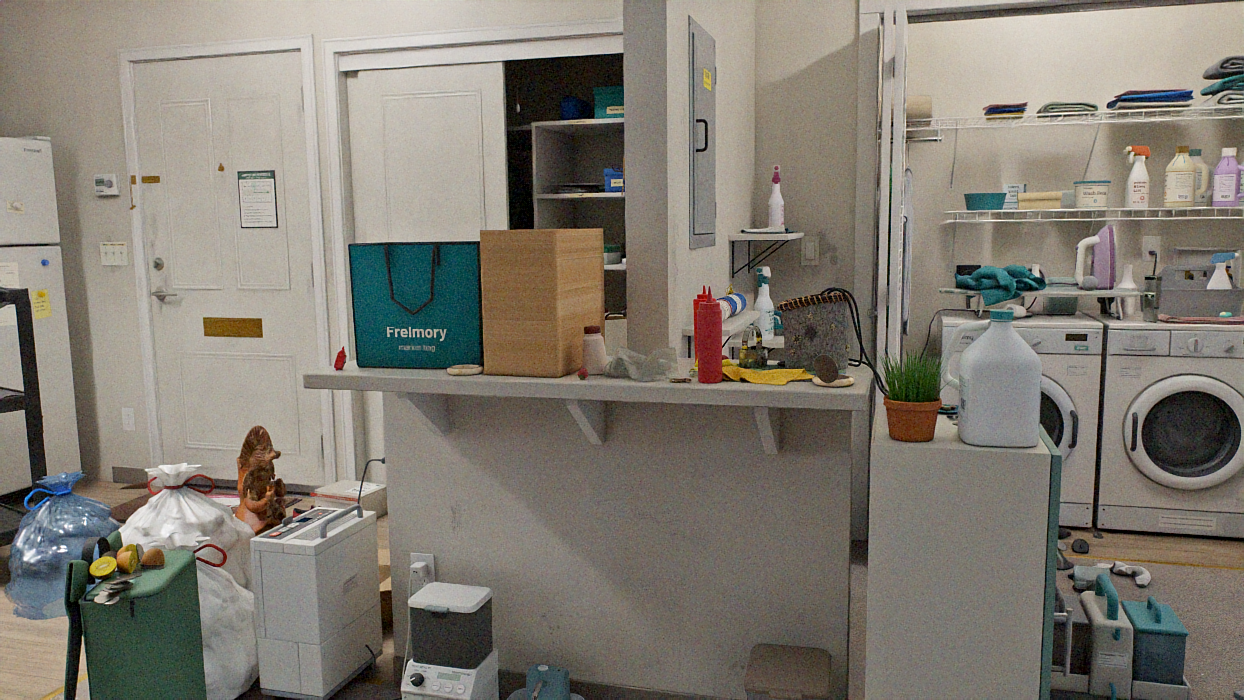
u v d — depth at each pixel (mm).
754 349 2303
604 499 2395
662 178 2356
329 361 4356
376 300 2291
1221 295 3882
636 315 2422
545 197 4279
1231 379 3635
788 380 2026
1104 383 3778
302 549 2428
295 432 4474
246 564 3077
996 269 3918
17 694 2612
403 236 4216
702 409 2293
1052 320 3871
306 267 4340
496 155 4044
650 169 2362
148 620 2041
